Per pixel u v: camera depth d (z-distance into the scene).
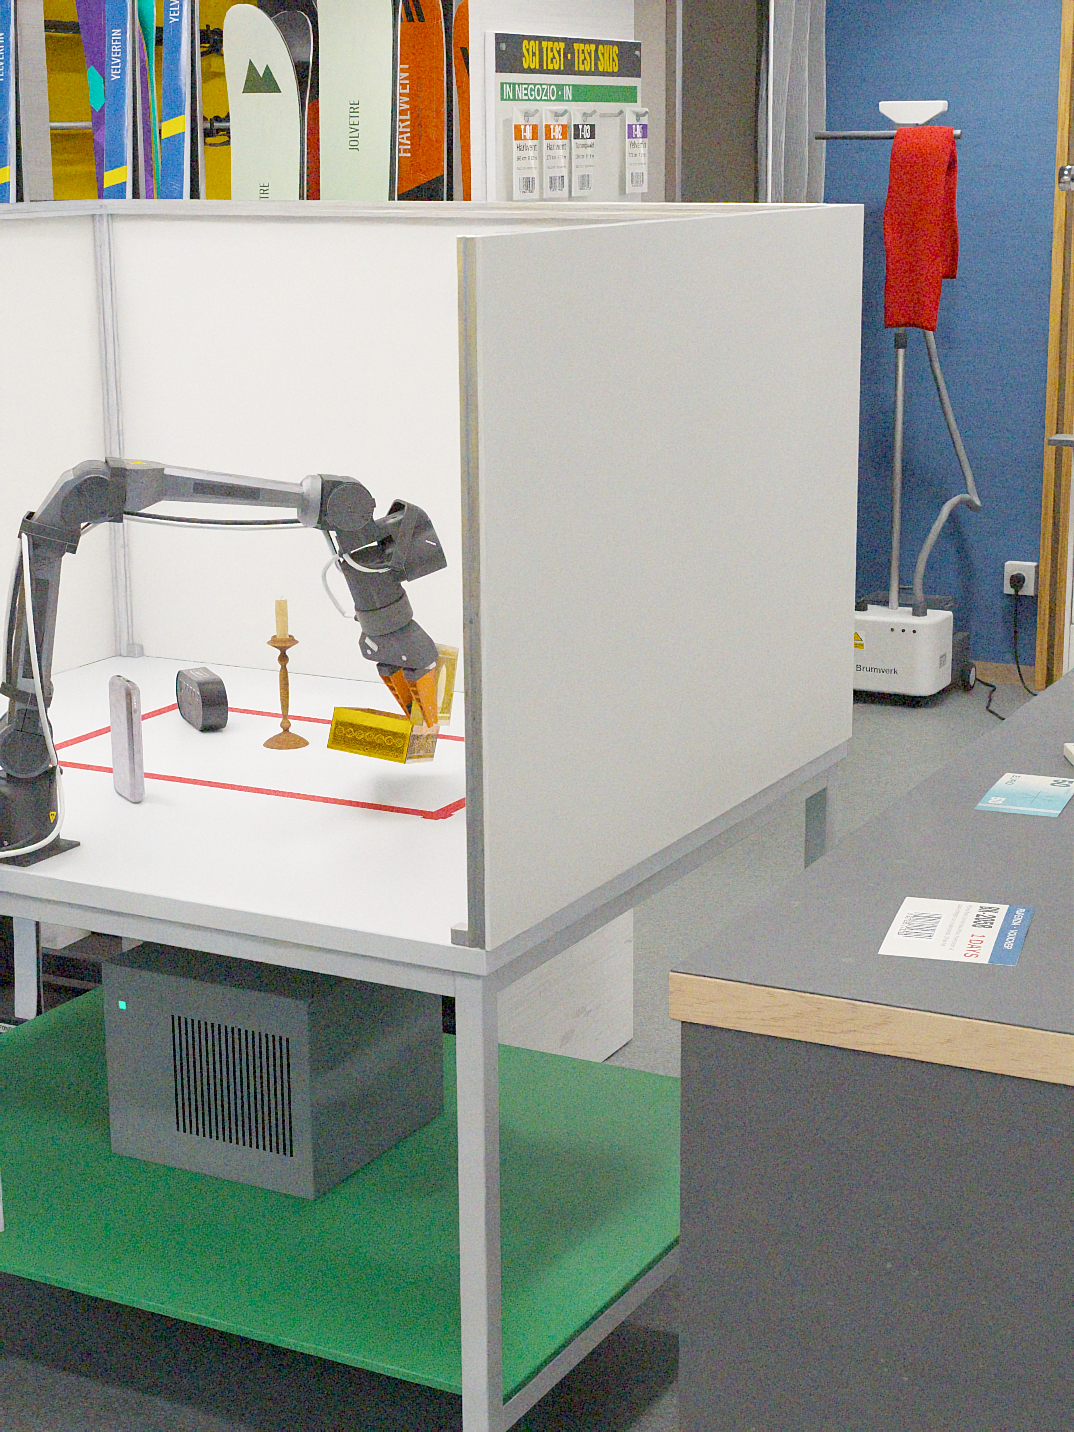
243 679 3.509
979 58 6.366
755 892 4.882
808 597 2.962
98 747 3.127
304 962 2.459
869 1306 1.833
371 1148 3.065
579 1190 2.979
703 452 2.647
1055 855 2.124
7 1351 3.066
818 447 2.940
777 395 2.812
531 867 2.392
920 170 6.027
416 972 2.395
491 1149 2.415
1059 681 2.790
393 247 3.318
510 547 2.286
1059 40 6.263
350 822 2.777
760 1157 1.848
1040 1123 1.738
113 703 2.868
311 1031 2.911
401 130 3.706
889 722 6.269
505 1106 3.238
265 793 2.902
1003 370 6.514
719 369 2.661
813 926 1.941
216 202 3.416
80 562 3.580
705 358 2.626
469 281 2.193
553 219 3.194
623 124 3.671
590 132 3.531
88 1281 2.754
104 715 3.299
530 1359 2.570
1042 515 6.504
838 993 1.790
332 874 2.583
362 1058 3.022
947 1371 1.814
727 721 2.783
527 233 2.252
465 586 2.263
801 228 2.822
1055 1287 1.760
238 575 3.559
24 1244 2.847
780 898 2.012
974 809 2.270
